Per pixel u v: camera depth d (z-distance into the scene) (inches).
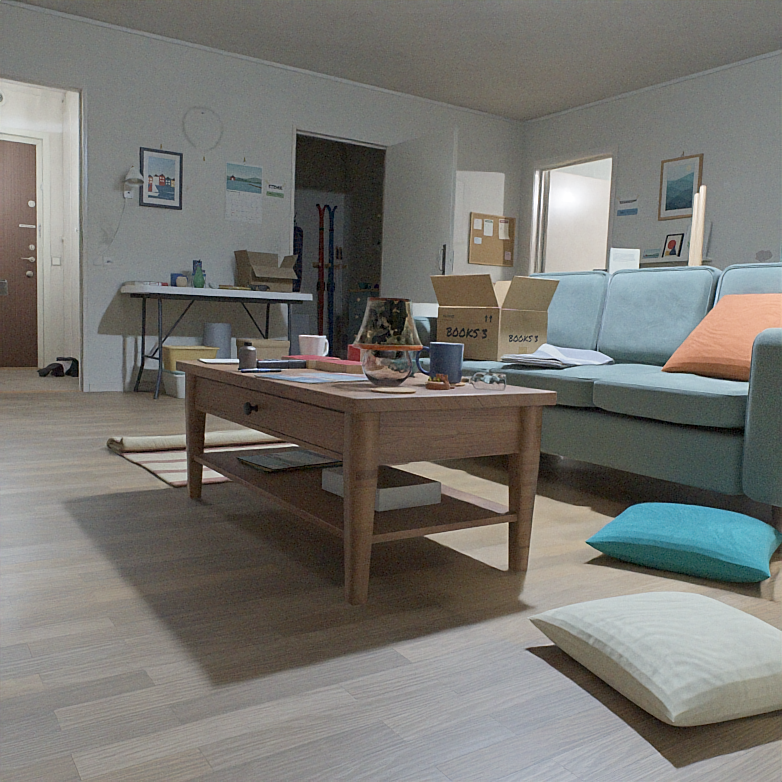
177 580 64.79
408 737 41.79
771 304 94.63
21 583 62.73
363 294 289.87
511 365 111.41
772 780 39.05
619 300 122.00
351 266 330.86
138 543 74.63
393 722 43.29
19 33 190.28
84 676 47.32
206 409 88.59
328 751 40.16
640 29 191.81
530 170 281.14
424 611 59.96
